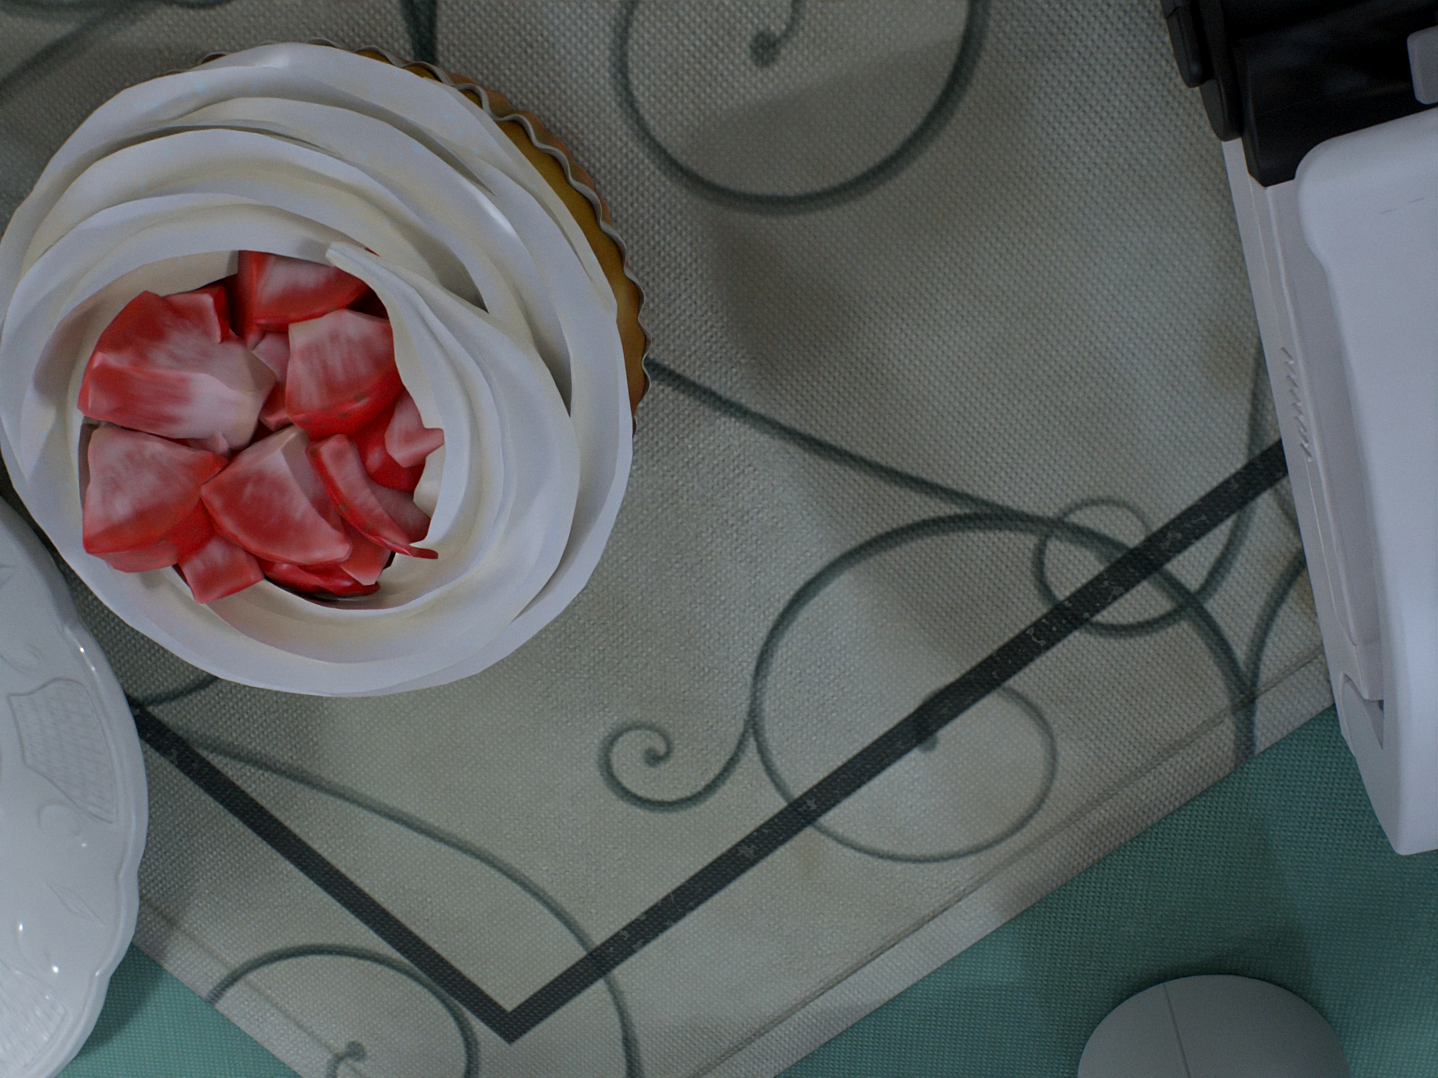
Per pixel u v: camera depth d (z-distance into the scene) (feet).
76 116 0.611
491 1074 0.790
